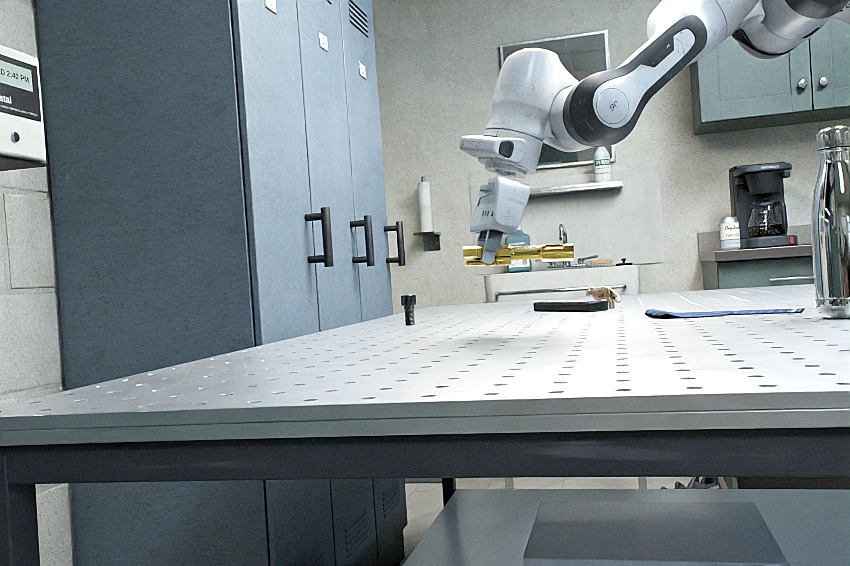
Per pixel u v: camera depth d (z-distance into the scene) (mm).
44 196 1754
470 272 3782
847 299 1088
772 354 767
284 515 1707
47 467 710
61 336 1772
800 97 3135
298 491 1785
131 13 1704
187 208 1684
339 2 2294
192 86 1676
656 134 3577
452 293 3804
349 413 635
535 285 3157
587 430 595
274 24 1826
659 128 3574
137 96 1705
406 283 3855
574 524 1433
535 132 1184
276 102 1806
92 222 1736
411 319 1605
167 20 1685
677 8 1206
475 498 2404
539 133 1192
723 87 3205
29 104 1538
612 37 3612
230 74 1655
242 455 668
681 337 989
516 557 1892
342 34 2295
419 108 3822
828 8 1194
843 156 1101
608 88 1114
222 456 672
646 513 1470
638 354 839
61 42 1743
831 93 3110
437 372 800
